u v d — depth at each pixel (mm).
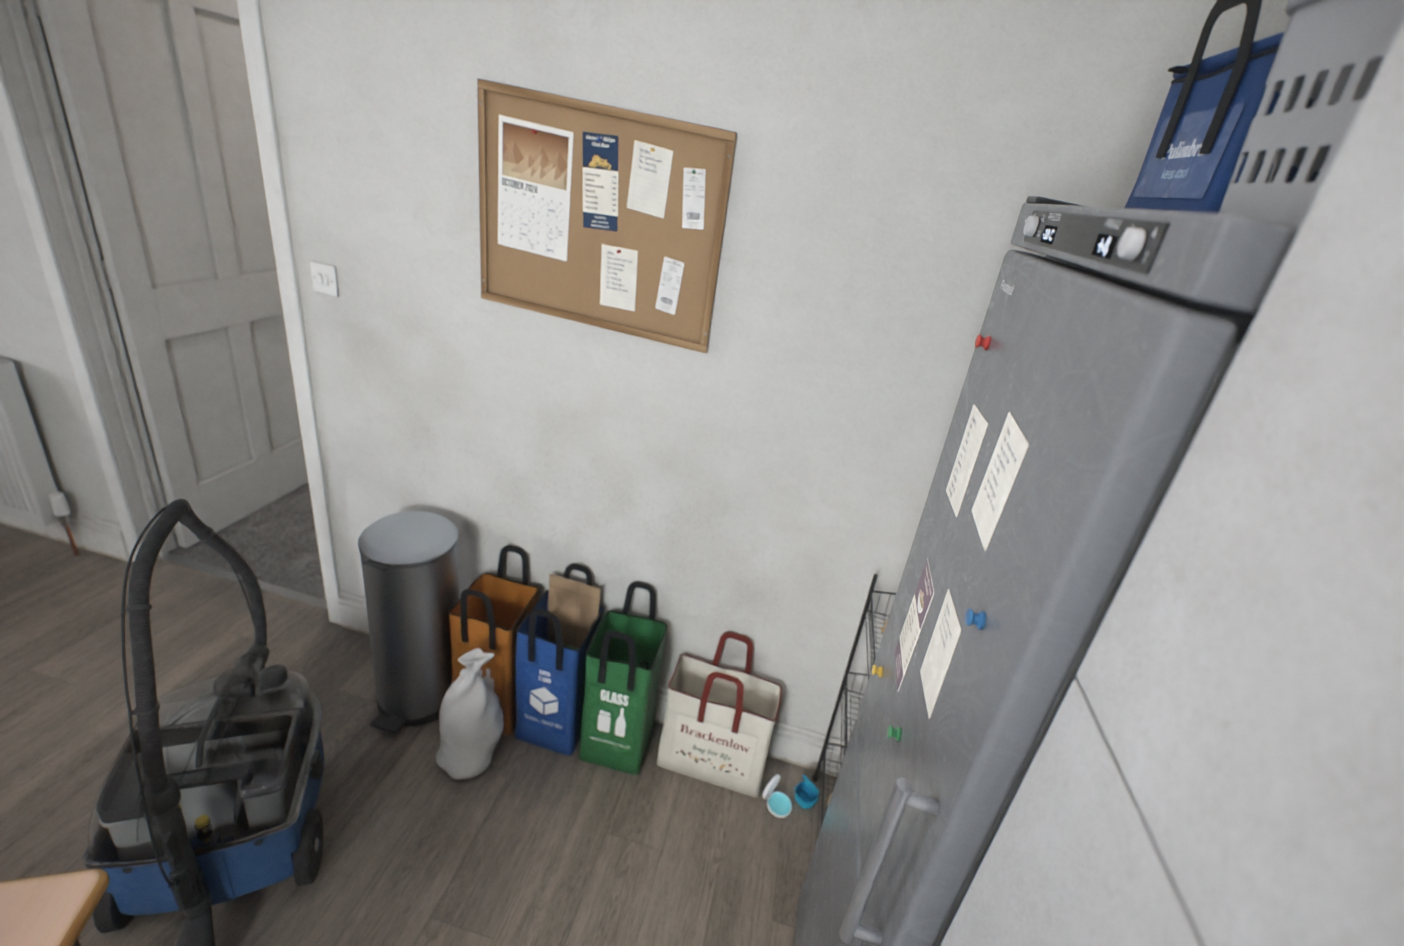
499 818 1828
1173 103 843
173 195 2241
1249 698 384
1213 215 470
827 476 1771
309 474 2108
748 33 1392
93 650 2067
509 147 1575
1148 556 517
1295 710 351
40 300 2053
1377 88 384
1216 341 483
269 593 2440
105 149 1998
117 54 1988
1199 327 482
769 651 2051
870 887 847
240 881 1455
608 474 1904
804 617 1973
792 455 1766
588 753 2032
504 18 1472
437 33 1512
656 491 1895
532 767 1994
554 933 1594
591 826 1860
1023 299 863
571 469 1922
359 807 1780
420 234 1718
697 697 1933
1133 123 1324
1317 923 313
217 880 1422
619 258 1630
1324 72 622
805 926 1522
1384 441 331
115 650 2083
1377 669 310
